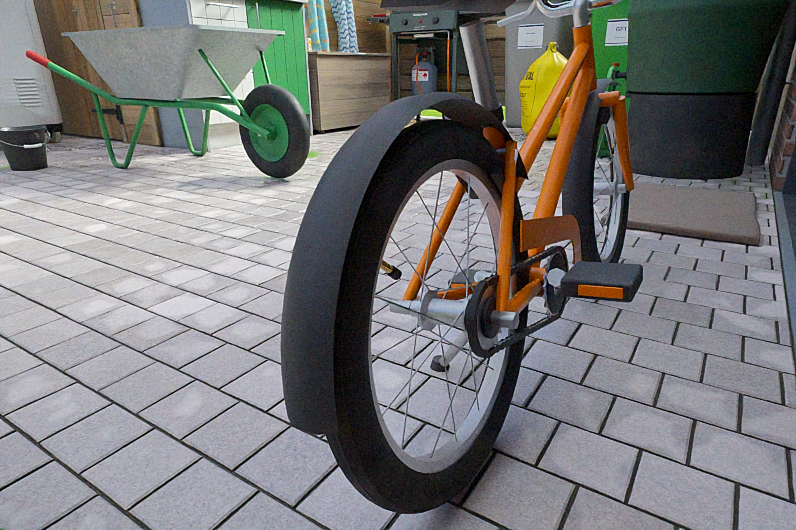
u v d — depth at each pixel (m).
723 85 1.998
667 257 1.257
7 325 0.950
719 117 2.037
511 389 0.645
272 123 2.123
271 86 2.052
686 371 0.788
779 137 2.180
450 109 0.554
